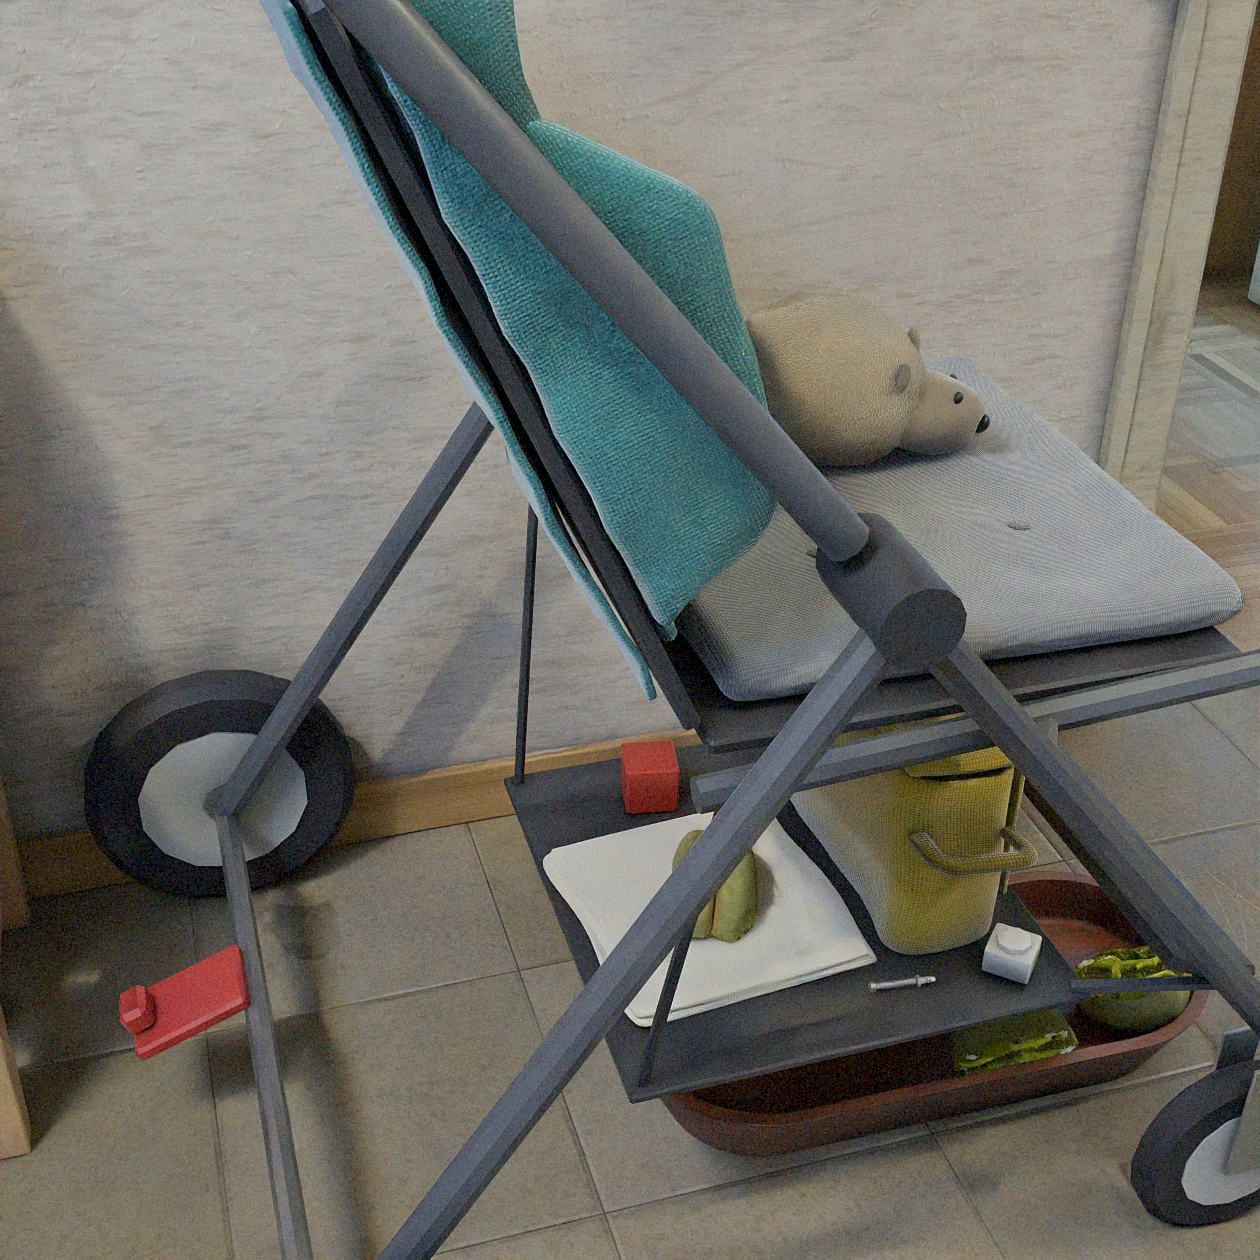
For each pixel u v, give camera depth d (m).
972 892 1.120
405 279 1.259
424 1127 1.226
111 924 1.406
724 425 0.715
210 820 1.378
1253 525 2.037
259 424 1.283
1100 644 0.949
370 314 1.265
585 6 1.195
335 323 1.260
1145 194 1.410
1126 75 1.350
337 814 1.416
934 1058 1.246
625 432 0.753
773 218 1.322
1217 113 1.379
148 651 1.355
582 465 0.754
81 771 1.393
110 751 1.323
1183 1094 1.094
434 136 0.662
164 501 1.293
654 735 1.543
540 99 1.219
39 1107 1.237
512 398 0.736
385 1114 1.235
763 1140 1.173
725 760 1.326
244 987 1.170
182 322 1.226
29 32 1.097
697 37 1.230
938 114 1.319
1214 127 1.384
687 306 0.730
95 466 1.262
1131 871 0.940
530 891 1.449
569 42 1.205
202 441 1.277
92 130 1.140
